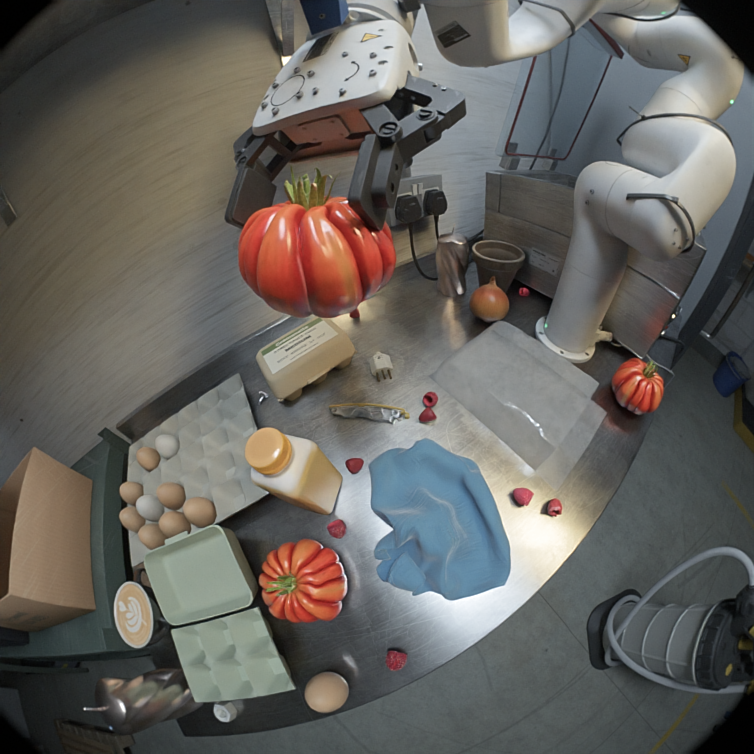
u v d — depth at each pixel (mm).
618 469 230
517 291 495
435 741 342
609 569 621
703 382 919
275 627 200
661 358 305
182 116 178
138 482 321
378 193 94
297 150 127
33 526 140
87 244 208
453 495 271
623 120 226
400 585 204
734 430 613
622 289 285
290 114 90
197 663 144
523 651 538
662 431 885
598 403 295
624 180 135
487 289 401
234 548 231
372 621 198
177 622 176
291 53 170
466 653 598
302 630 197
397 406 367
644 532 642
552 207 321
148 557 213
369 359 438
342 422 367
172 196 252
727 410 712
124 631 140
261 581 194
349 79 74
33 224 126
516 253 444
